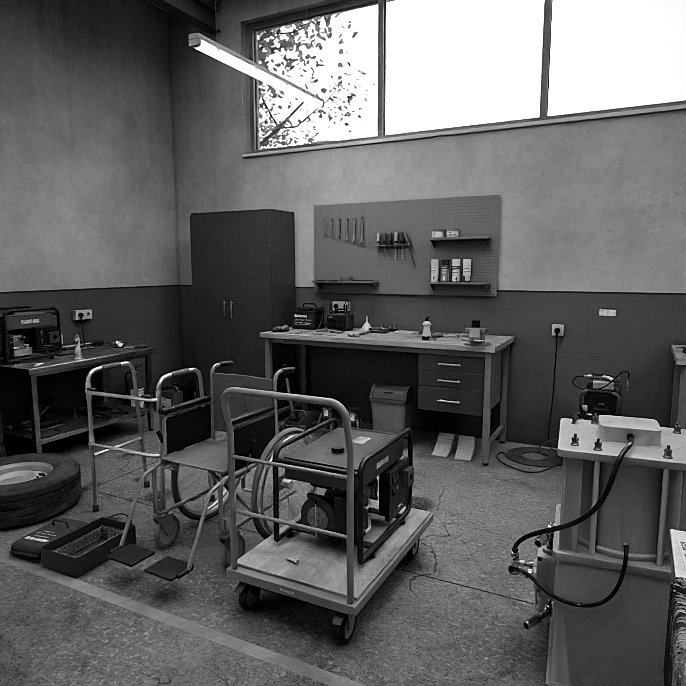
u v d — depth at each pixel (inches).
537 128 171.20
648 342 164.50
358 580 89.25
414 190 190.98
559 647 76.86
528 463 164.68
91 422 131.13
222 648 85.73
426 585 102.54
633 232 162.89
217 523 127.49
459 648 85.62
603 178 164.73
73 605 96.70
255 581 91.19
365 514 95.06
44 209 186.73
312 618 92.99
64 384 197.22
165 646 86.21
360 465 90.76
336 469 92.39
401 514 109.19
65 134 191.81
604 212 165.67
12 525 124.01
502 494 143.36
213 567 108.83
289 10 204.72
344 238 204.03
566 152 168.36
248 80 220.44
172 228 238.05
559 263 172.94
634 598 72.49
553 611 76.86
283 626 90.94
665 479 70.47
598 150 164.45
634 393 167.79
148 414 198.71
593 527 74.36
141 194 222.31
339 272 206.59
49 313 173.96
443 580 104.14
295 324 204.44
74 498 135.68
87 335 204.30
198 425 122.48
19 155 178.20
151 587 102.08
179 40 227.96
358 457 98.09
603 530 74.73
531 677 79.55
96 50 200.49
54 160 188.82
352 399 211.49
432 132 188.82
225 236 208.53
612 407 152.48
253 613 94.37
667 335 162.09
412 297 195.87
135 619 92.82
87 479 154.06
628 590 72.64
